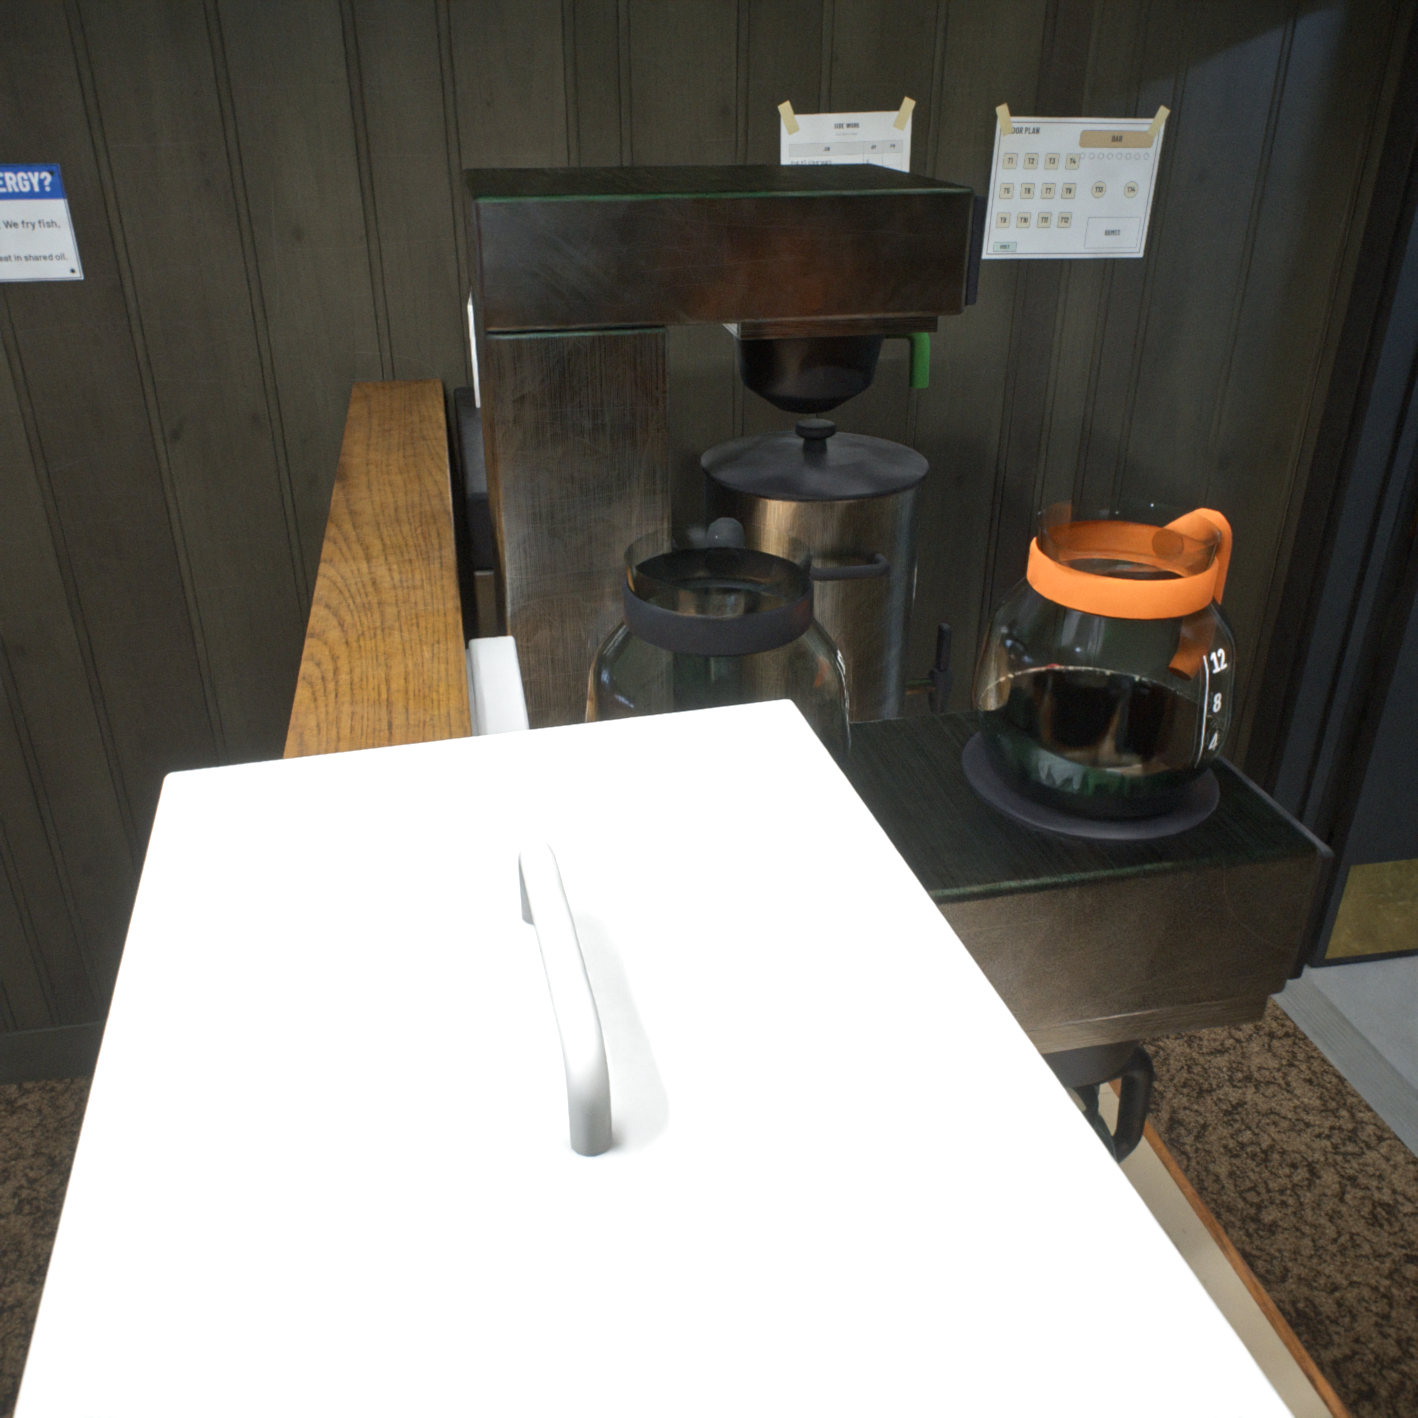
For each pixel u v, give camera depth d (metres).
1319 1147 2.366
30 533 2.046
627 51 1.909
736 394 2.181
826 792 0.436
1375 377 2.240
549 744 0.465
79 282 1.897
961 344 2.224
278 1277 0.263
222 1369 0.244
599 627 1.276
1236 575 2.563
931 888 0.720
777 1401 0.239
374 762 0.453
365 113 1.875
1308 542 2.438
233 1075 0.314
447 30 1.848
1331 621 2.463
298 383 2.026
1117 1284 0.262
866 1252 0.268
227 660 2.209
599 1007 0.337
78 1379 0.242
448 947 0.360
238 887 0.385
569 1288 0.260
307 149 1.880
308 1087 0.311
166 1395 0.239
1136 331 2.283
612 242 1.112
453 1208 0.278
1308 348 2.366
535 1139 0.296
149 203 1.869
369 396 1.953
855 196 1.137
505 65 1.883
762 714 0.487
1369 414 2.271
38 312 1.904
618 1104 0.306
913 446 2.295
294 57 1.824
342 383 2.040
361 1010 0.336
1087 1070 0.853
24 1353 1.985
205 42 1.794
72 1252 0.268
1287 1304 2.069
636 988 0.344
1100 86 2.074
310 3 1.799
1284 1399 0.974
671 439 2.194
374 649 1.125
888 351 2.202
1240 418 2.403
